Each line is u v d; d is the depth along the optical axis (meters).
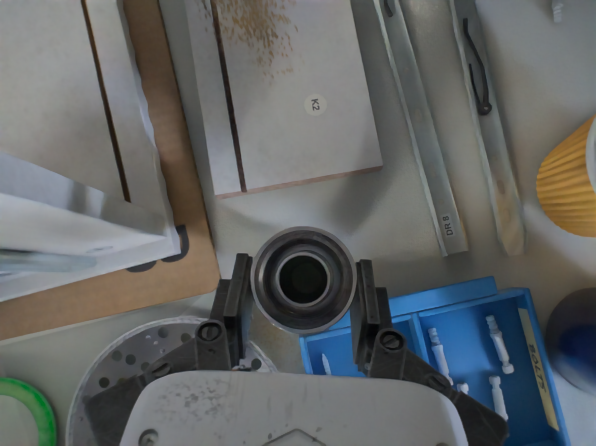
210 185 0.315
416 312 0.285
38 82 0.302
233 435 0.124
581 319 0.263
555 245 0.306
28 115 0.299
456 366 0.294
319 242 0.217
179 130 0.315
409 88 0.320
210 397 0.133
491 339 0.296
